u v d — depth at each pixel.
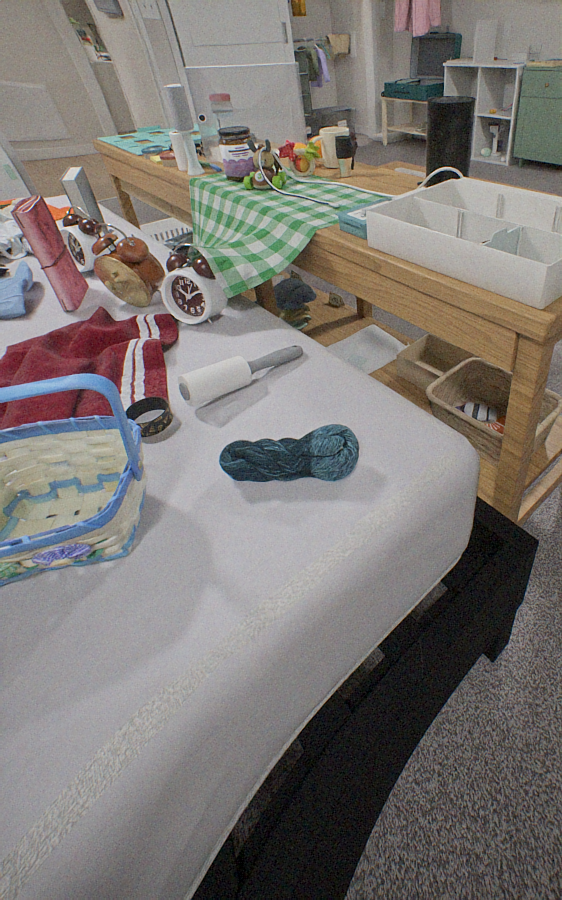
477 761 0.859
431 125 0.998
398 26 4.359
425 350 1.427
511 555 0.771
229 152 1.217
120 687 0.452
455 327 0.774
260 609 0.500
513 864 0.800
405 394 1.292
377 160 4.457
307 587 0.523
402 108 5.186
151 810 0.440
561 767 0.860
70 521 0.590
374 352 1.460
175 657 0.464
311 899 0.574
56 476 0.600
